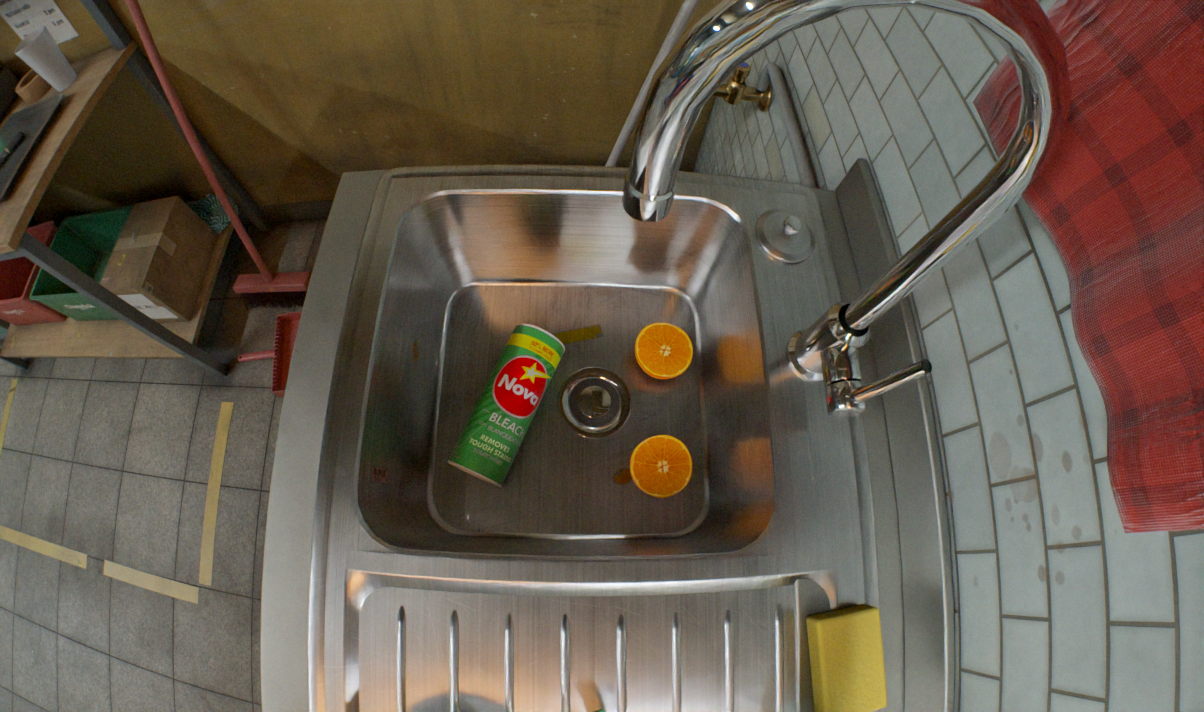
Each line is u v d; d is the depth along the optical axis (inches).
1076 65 6.11
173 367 48.06
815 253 19.12
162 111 33.44
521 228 21.17
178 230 40.74
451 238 21.40
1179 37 3.82
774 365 17.28
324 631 13.05
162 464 44.13
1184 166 4.59
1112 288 6.31
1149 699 5.43
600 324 24.71
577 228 21.28
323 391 15.76
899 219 16.64
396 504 17.72
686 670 13.88
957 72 12.26
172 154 40.80
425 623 13.75
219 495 43.99
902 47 14.88
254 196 50.49
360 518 14.46
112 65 24.74
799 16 4.95
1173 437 4.96
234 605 40.37
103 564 38.94
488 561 14.36
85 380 45.93
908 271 11.11
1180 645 5.13
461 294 24.68
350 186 18.71
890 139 16.67
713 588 14.74
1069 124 6.67
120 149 37.65
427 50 35.31
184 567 40.78
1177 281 4.75
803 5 4.80
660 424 23.24
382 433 16.94
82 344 41.78
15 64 22.39
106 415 44.91
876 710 13.31
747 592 14.83
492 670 13.45
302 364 16.00
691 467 21.40
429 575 14.04
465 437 19.99
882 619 14.57
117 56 25.16
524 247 22.46
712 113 42.67
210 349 49.30
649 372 22.74
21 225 19.60
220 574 41.22
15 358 42.52
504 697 13.19
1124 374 6.24
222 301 51.46
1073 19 5.89
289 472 14.72
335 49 33.62
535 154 48.76
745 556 14.99
